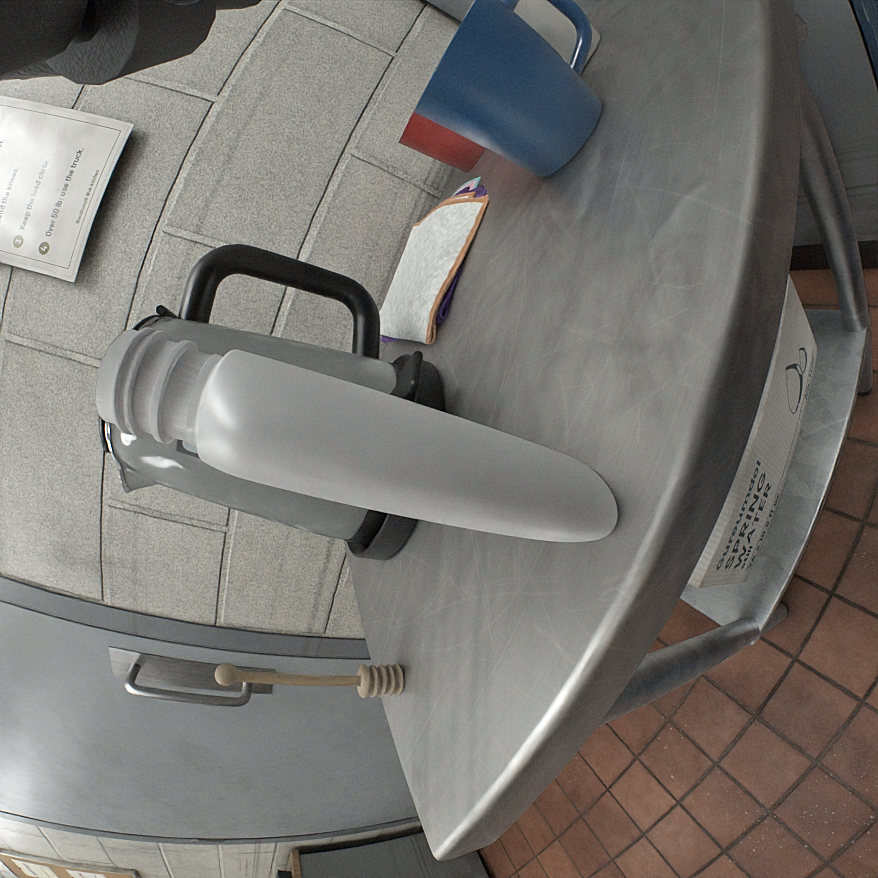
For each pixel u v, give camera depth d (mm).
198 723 513
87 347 329
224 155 335
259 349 201
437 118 152
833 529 469
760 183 69
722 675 575
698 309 84
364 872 742
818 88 223
